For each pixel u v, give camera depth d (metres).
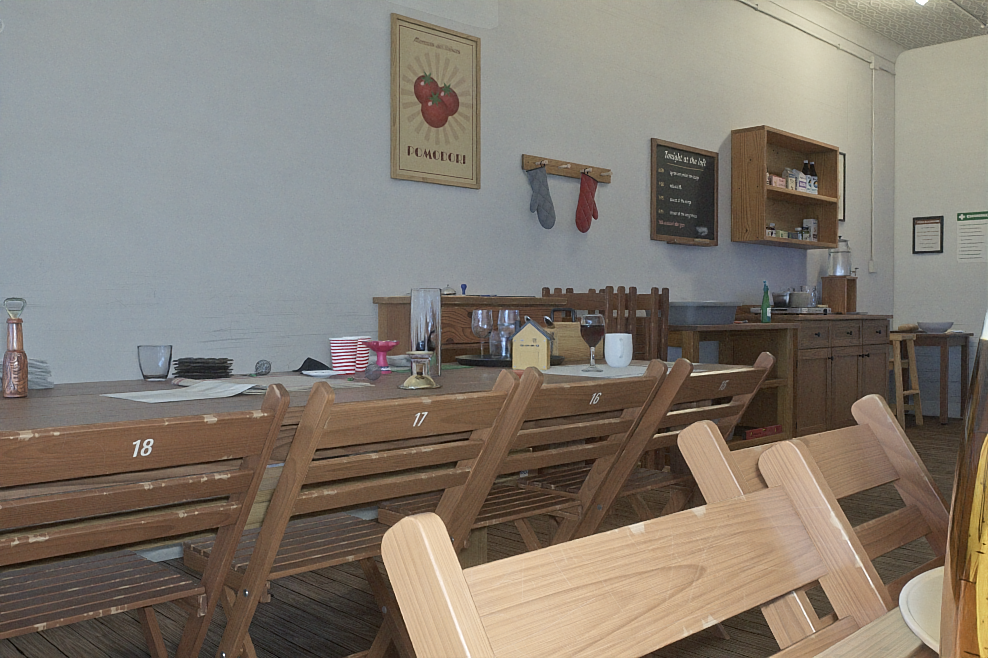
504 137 4.507
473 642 0.470
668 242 5.498
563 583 0.572
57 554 1.275
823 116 6.988
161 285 3.271
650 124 5.377
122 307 3.171
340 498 1.591
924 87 7.791
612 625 0.577
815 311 5.961
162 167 3.265
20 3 2.914
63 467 1.192
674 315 4.930
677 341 4.895
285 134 3.624
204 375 2.171
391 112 3.990
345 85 3.826
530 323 2.541
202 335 3.387
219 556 1.522
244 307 3.509
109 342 3.141
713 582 0.660
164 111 3.267
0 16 2.872
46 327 2.991
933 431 6.780
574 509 2.268
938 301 7.737
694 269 5.735
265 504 2.374
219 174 3.424
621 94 5.174
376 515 3.962
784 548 0.738
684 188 5.625
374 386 2.005
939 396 7.742
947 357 7.120
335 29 3.785
